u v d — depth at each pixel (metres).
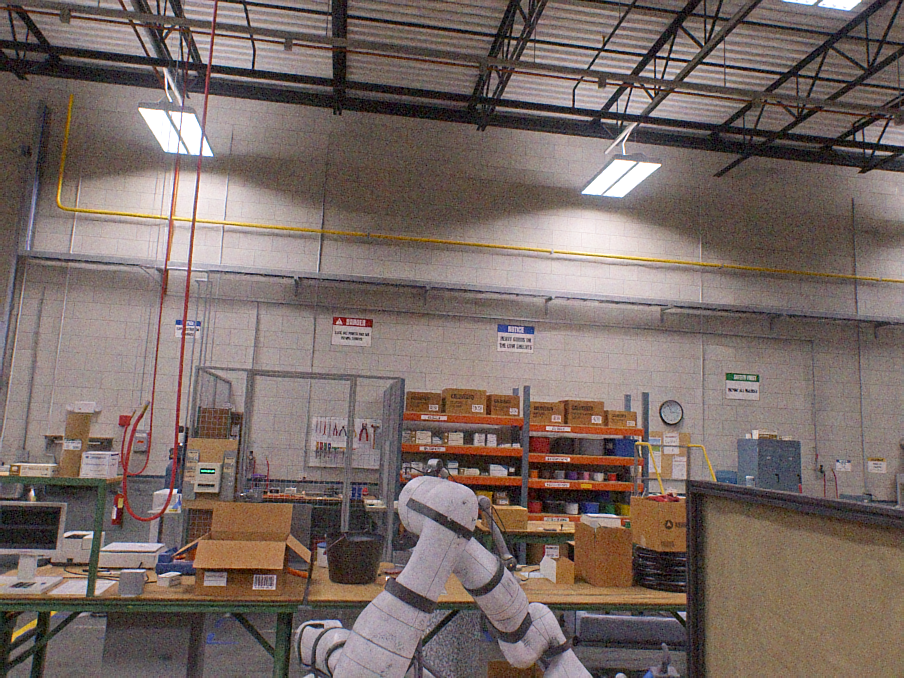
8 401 8.013
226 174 8.774
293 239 8.791
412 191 9.124
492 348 8.994
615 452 8.438
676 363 9.362
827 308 9.834
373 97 9.222
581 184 9.513
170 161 8.688
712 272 9.634
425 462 8.656
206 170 8.742
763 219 9.875
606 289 9.354
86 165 8.522
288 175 8.896
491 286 8.825
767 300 9.705
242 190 8.777
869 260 10.050
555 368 9.088
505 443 8.846
